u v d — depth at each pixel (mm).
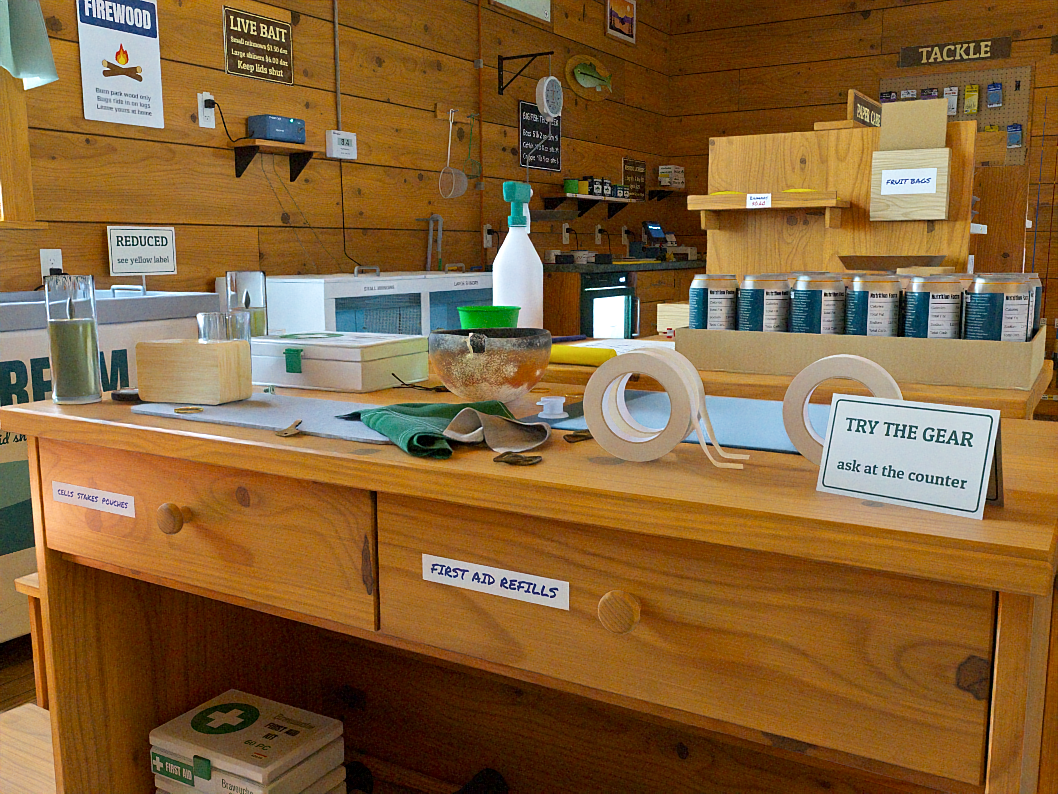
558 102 4999
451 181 4795
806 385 800
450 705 1477
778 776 1214
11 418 1134
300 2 3854
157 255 3303
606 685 788
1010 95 5803
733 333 1262
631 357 823
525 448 881
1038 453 861
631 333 5269
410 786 1444
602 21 6001
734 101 6687
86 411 1108
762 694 718
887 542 631
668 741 1289
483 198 5042
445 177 4684
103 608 1254
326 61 4001
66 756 1224
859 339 1184
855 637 677
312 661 1597
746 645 720
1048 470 795
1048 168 5767
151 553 1073
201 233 3526
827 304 1211
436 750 1504
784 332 1258
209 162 3533
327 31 3993
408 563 881
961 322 1159
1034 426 990
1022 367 1098
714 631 732
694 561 733
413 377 1329
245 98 3653
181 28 3388
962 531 626
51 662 1203
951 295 1141
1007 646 625
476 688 1447
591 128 5982
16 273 2949
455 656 891
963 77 5920
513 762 1429
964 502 661
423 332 3714
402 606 891
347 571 922
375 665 1548
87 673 1241
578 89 5776
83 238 3130
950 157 2789
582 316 4865
